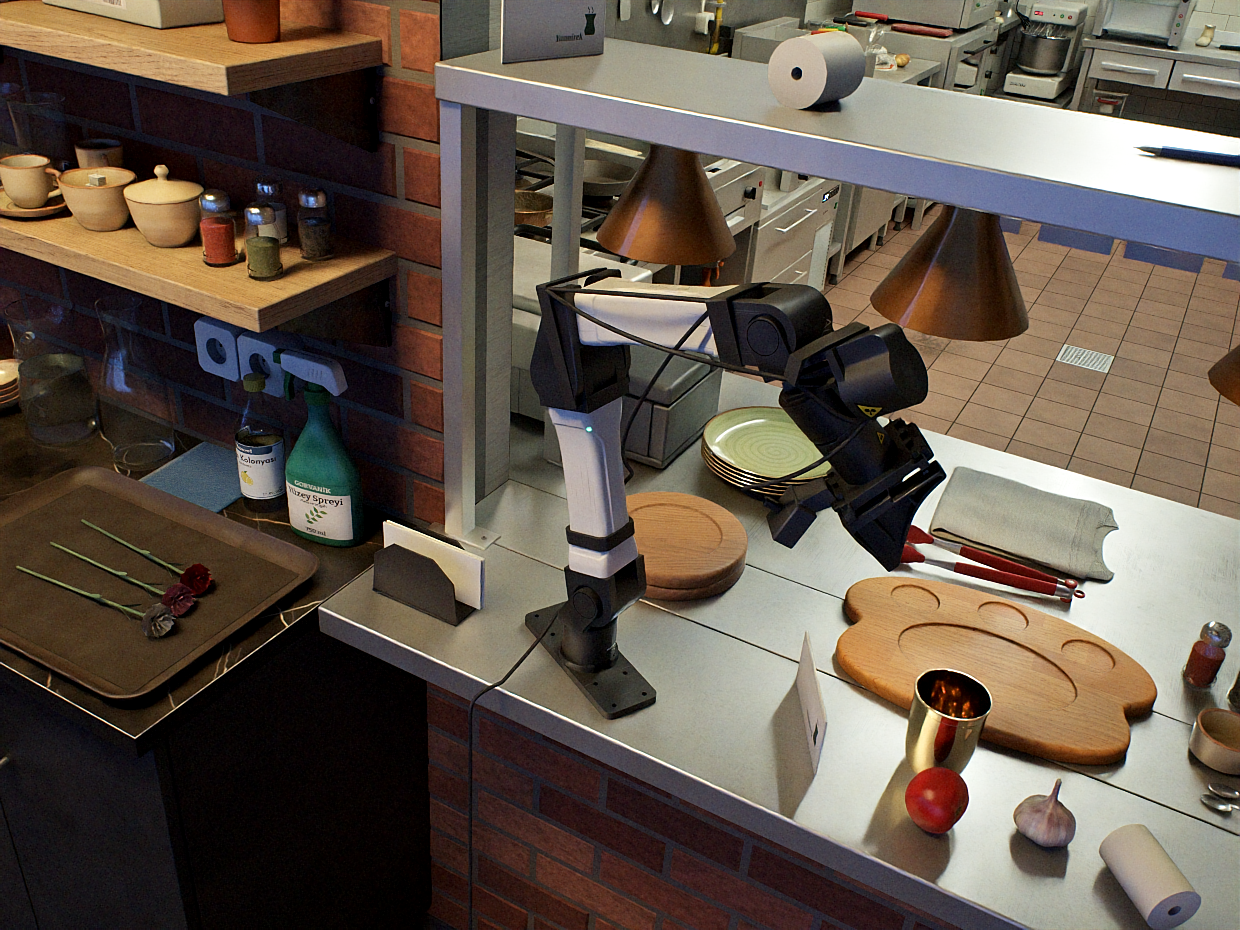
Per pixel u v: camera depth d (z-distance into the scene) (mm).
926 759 1166
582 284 1857
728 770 1181
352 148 1348
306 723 1466
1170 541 1638
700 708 1261
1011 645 1372
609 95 1126
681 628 1384
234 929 1462
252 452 1521
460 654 1314
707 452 1698
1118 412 4146
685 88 1178
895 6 5729
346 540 1510
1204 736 1221
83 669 1272
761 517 1620
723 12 4883
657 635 1369
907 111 1153
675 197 1257
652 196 1261
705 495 1662
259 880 1479
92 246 1329
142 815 1306
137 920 1442
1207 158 1041
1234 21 6506
